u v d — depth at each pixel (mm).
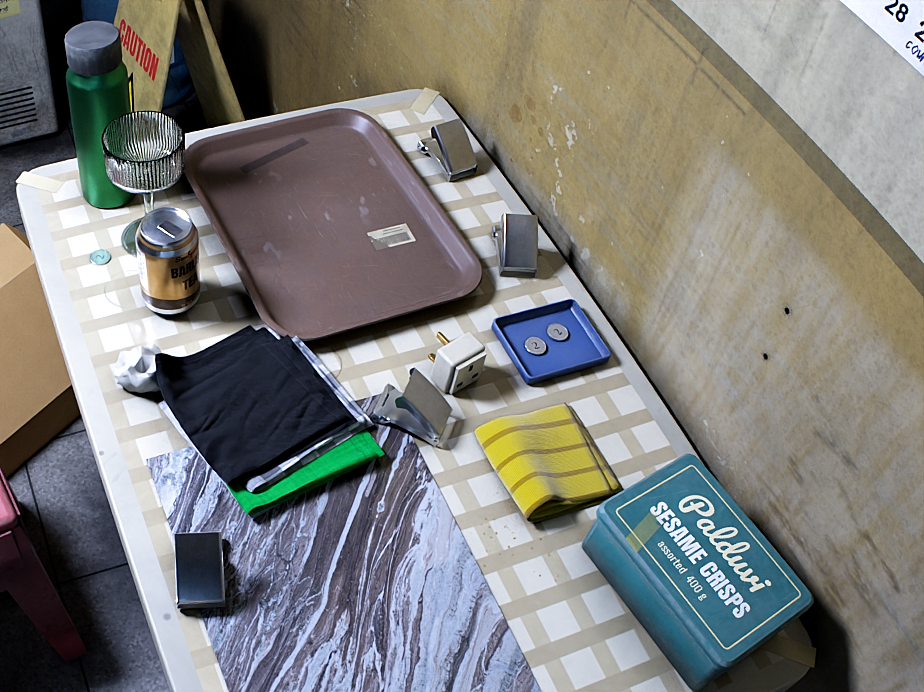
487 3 1189
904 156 669
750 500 977
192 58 2096
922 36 611
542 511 982
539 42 1109
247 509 971
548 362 1091
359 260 1171
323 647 910
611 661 901
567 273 1170
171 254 1038
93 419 1050
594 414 1056
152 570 954
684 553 878
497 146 1282
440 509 989
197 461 1019
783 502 926
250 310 1132
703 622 840
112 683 1653
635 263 1066
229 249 1154
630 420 1052
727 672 892
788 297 845
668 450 1031
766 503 953
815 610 913
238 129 1275
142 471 1014
